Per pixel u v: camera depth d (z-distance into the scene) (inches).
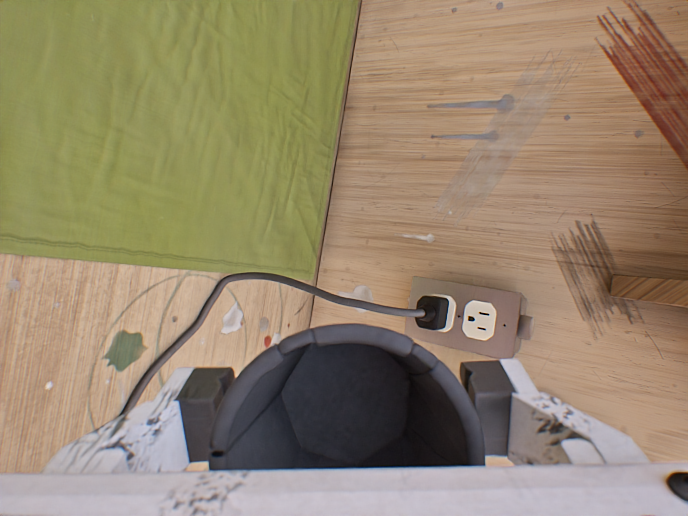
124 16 12.90
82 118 12.24
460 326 17.22
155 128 14.16
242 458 4.26
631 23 17.25
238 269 18.03
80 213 12.50
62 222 12.12
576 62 18.05
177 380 4.55
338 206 22.69
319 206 22.34
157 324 15.13
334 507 2.60
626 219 16.64
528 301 17.96
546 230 17.92
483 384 4.28
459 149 19.99
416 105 21.22
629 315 16.27
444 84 20.66
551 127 18.24
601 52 17.64
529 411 3.96
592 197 17.26
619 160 16.95
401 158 21.30
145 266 14.49
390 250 21.07
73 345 12.80
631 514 2.47
